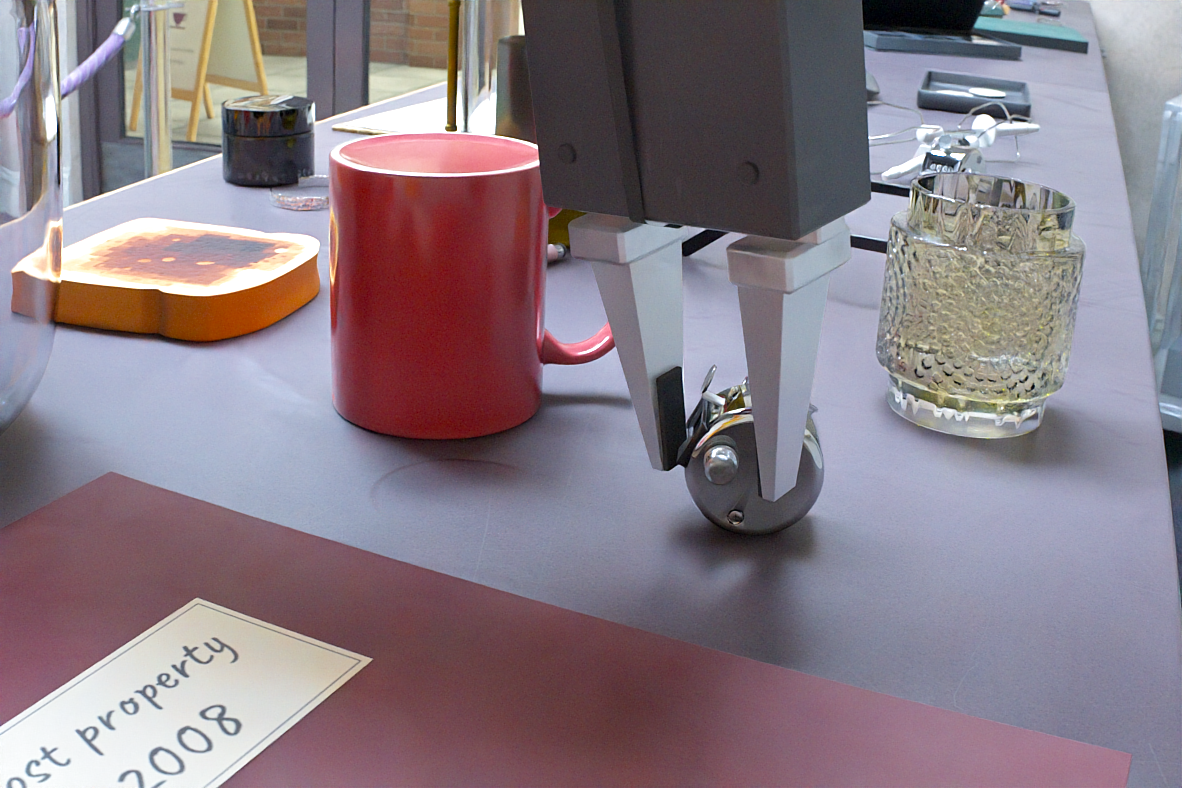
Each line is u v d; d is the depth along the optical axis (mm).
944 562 426
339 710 307
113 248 644
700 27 350
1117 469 499
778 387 391
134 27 2238
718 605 397
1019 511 462
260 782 280
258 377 550
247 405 522
